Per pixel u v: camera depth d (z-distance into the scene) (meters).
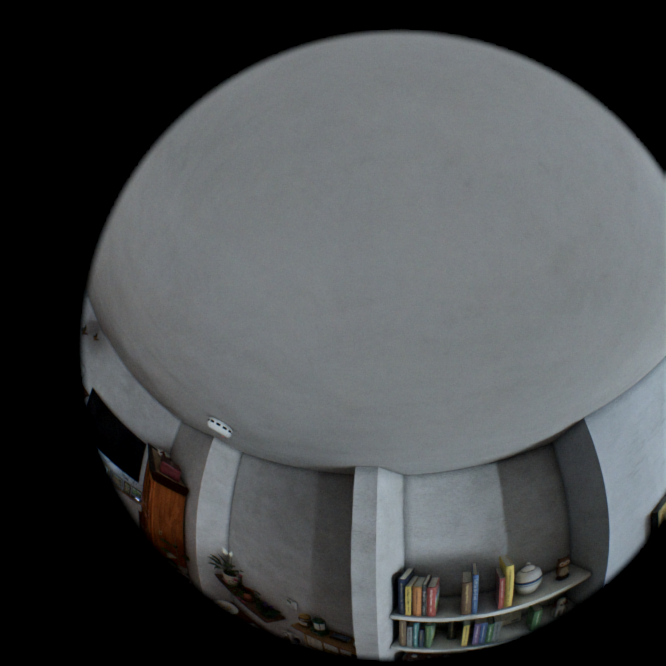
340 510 0.745
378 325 0.136
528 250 0.090
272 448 0.559
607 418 0.363
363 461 0.524
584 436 0.410
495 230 0.085
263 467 1.038
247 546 0.452
